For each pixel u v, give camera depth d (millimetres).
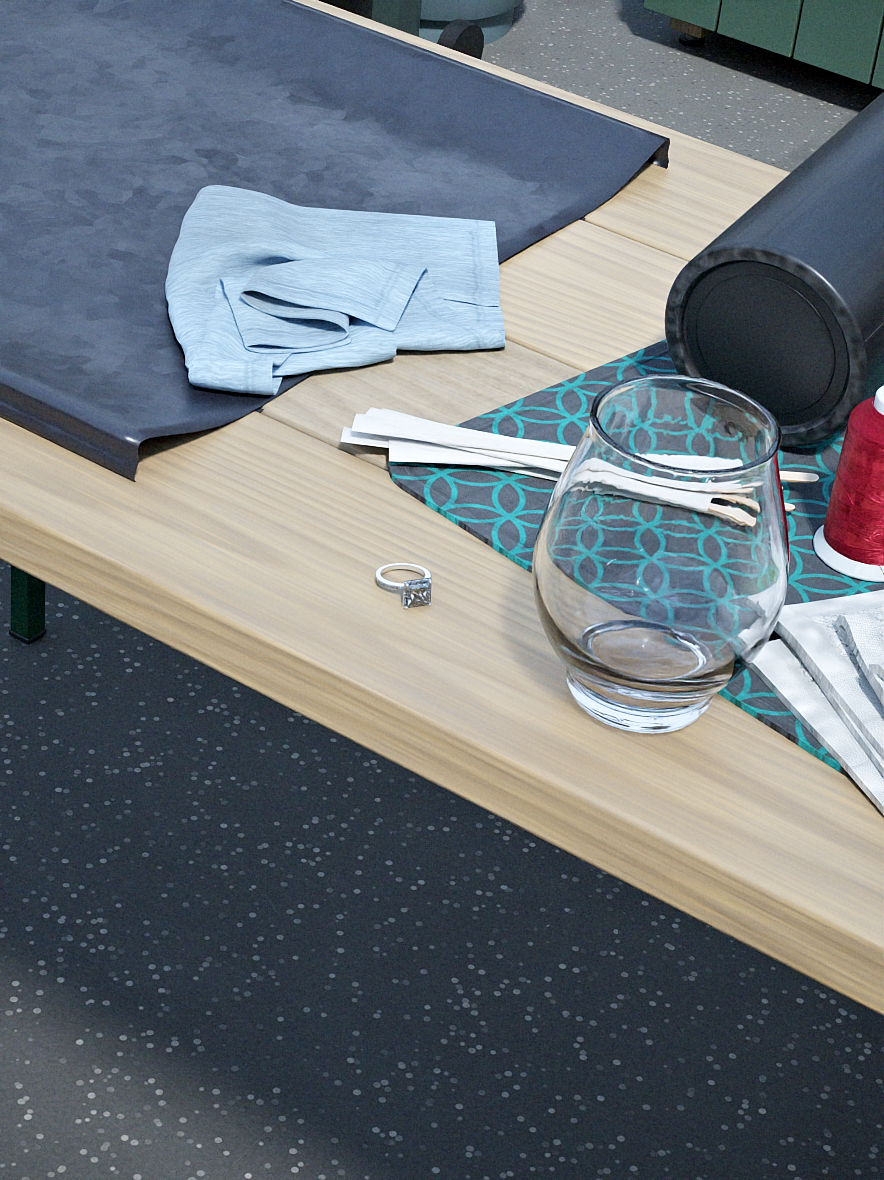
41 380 1005
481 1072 1808
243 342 1057
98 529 948
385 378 1064
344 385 1055
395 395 1053
